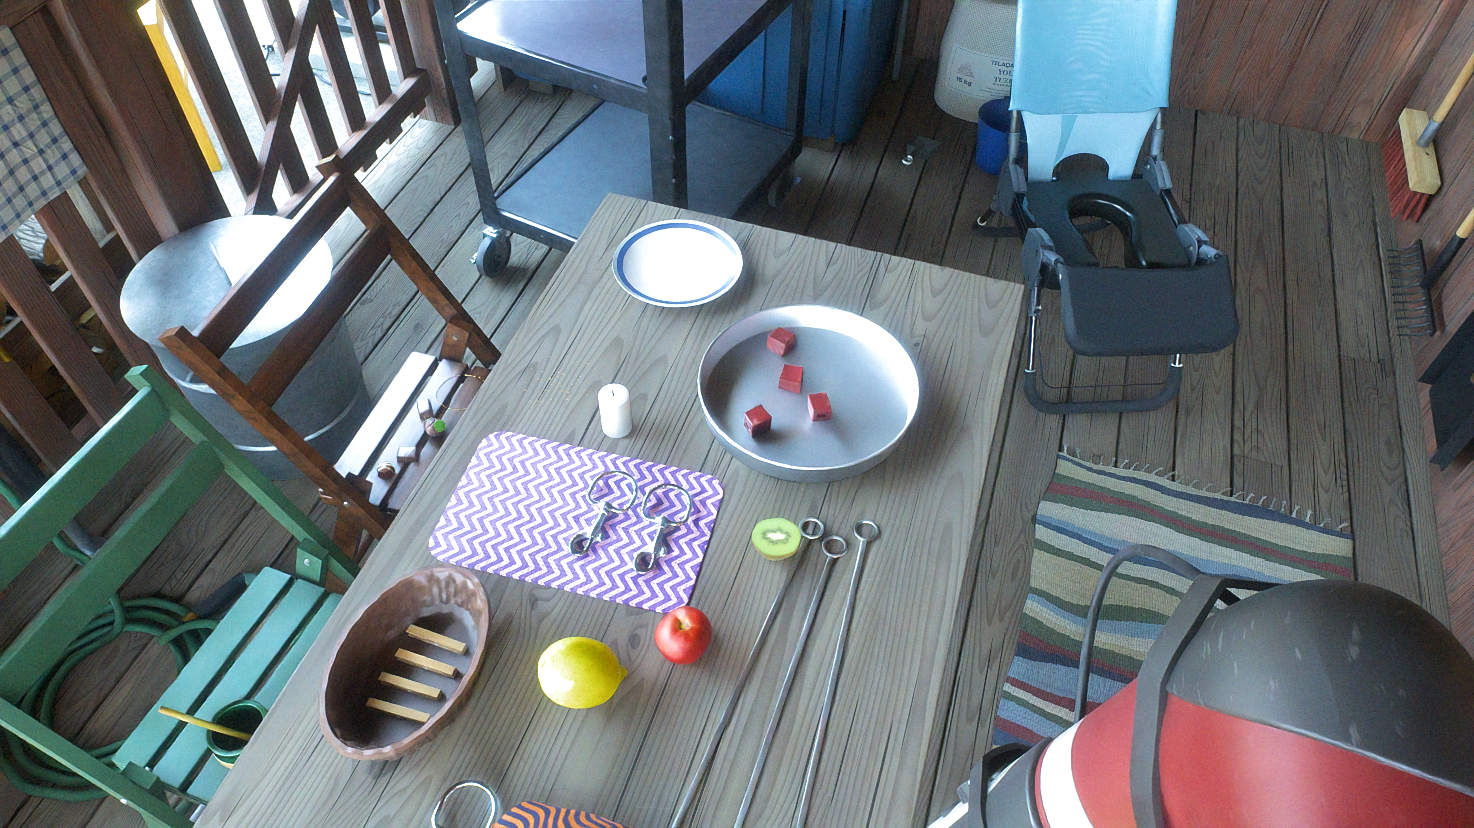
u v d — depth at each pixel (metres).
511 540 1.270
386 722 1.111
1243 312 2.624
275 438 1.502
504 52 2.131
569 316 1.526
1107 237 2.805
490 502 1.306
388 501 2.048
